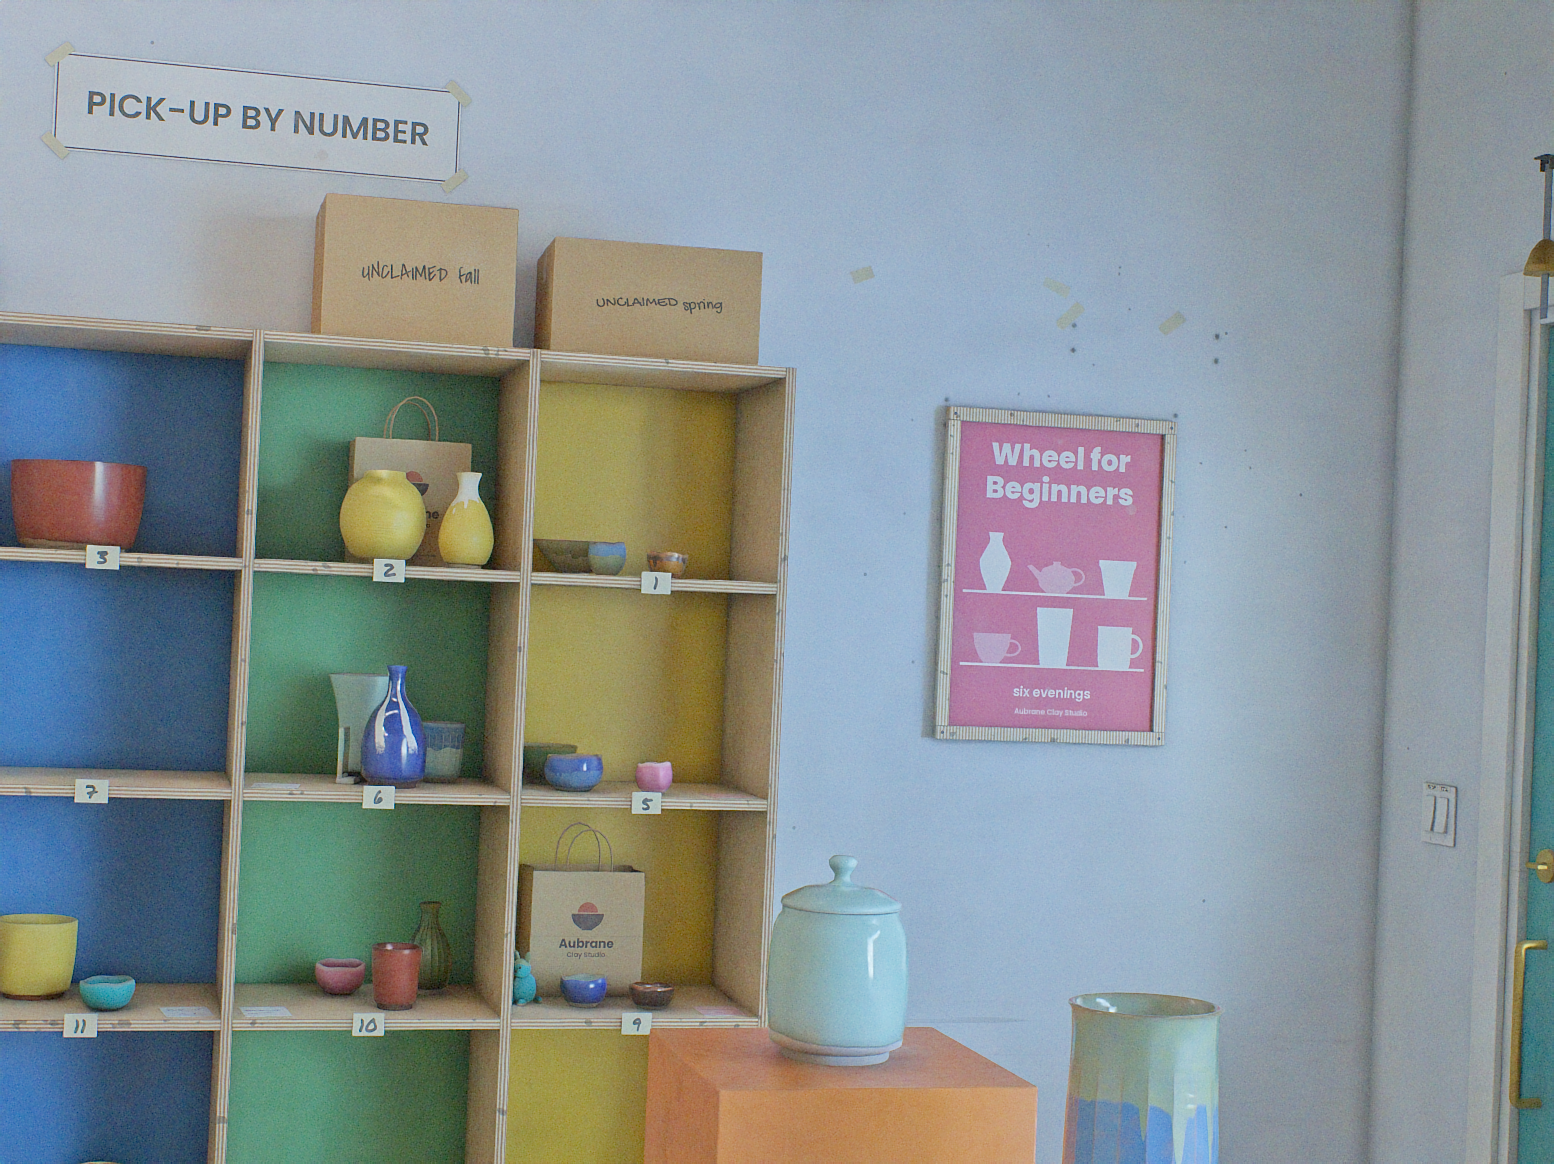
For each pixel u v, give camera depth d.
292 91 4.105
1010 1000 4.450
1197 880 4.550
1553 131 4.178
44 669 3.988
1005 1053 4.447
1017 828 4.454
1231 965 4.568
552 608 4.213
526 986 3.979
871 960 2.309
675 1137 2.341
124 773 3.930
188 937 4.048
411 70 4.161
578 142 4.239
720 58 4.307
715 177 4.304
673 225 4.284
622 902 4.098
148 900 4.031
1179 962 4.540
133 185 4.038
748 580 4.155
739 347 3.988
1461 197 4.467
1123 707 4.500
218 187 4.075
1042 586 4.458
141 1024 3.693
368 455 3.988
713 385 4.162
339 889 4.115
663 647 4.266
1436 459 4.511
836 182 4.364
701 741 4.284
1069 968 4.481
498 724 4.013
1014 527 4.443
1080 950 4.487
